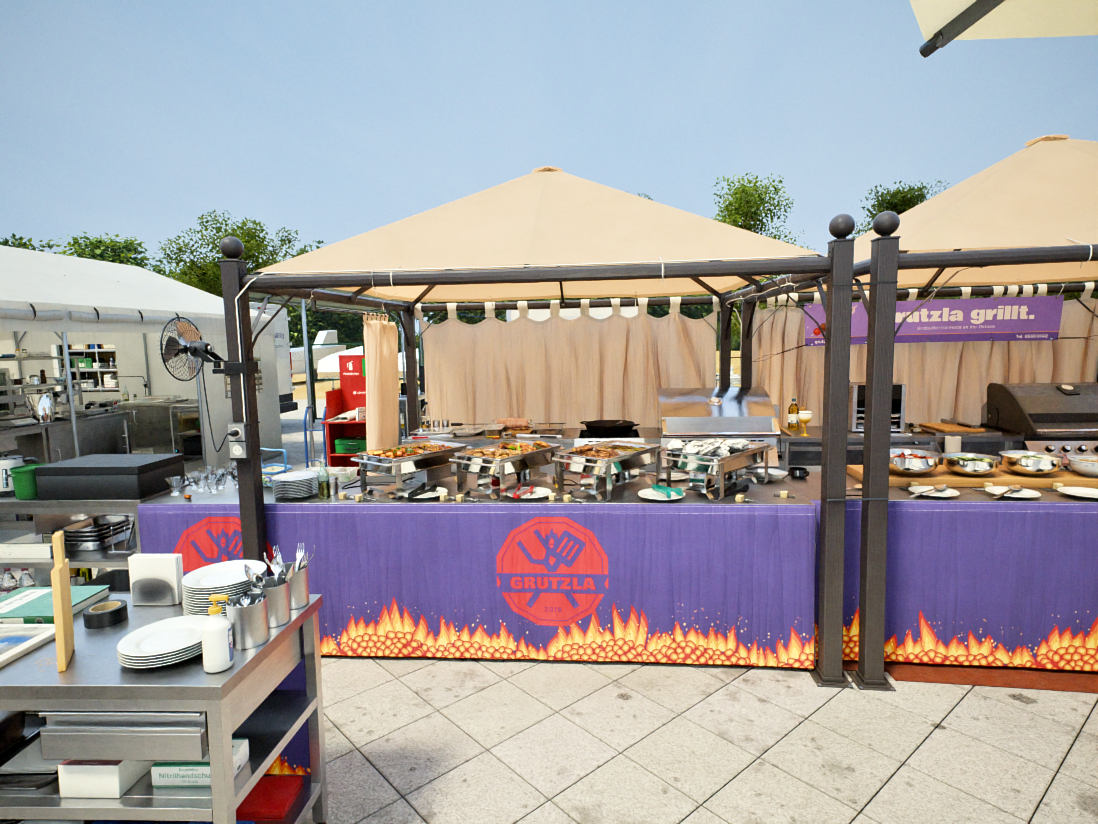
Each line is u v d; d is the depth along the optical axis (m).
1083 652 3.313
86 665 1.862
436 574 3.475
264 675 2.046
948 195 4.232
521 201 4.036
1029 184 3.636
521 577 3.431
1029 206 3.412
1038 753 2.735
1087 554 3.257
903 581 3.352
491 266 3.215
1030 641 3.334
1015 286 5.710
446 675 3.389
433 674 3.403
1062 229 3.169
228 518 3.546
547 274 3.172
